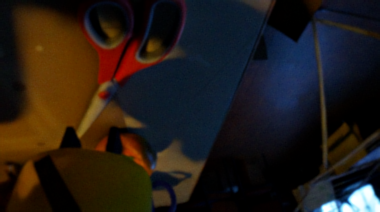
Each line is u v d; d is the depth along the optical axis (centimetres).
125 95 25.5
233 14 19.7
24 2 14.3
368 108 244.6
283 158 355.6
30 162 11.3
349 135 86.4
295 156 364.4
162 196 64.7
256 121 223.9
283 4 78.3
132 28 17.4
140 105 27.5
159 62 22.6
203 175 312.9
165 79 24.8
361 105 258.7
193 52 22.5
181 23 17.8
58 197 8.7
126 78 21.6
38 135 27.8
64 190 9.0
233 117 206.9
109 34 18.6
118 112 27.6
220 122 35.2
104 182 10.5
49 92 22.2
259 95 186.4
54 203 8.4
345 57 168.7
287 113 225.4
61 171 10.4
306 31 137.2
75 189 9.9
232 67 25.5
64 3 15.3
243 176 305.7
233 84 28.1
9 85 20.0
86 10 15.1
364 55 172.1
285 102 205.9
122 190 10.7
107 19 17.5
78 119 27.0
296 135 283.6
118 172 11.2
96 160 11.2
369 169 247.3
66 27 17.0
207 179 310.5
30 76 19.9
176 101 28.4
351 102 243.1
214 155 273.5
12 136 26.7
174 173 50.0
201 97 28.9
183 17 17.4
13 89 20.5
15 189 10.4
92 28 16.9
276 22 84.0
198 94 28.2
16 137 27.1
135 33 18.0
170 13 18.4
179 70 24.1
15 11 14.6
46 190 9.1
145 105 27.7
